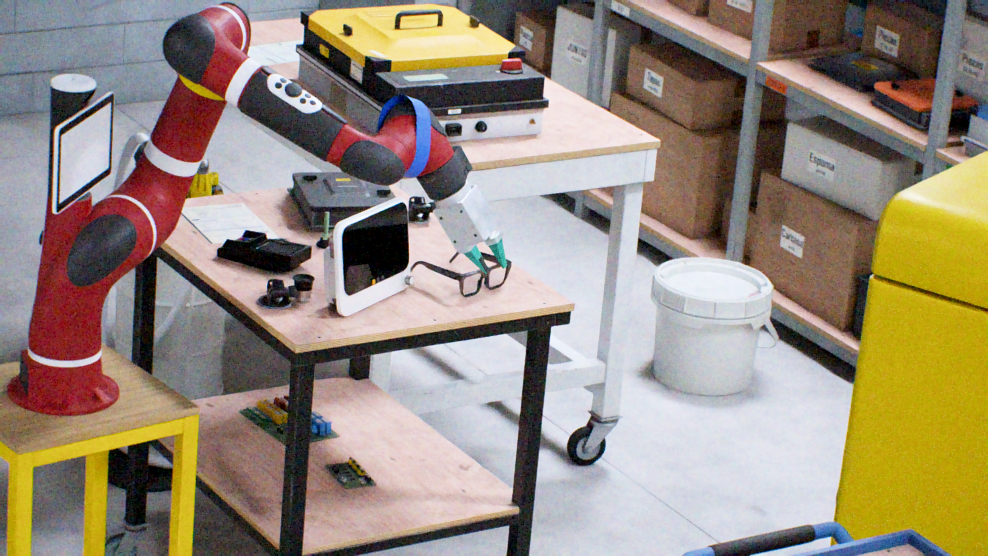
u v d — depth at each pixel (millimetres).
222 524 6329
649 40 8441
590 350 7468
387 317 5396
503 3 8965
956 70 6957
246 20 5198
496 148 6334
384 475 5786
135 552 6079
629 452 6883
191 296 6360
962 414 4708
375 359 6309
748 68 7622
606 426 6737
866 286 7345
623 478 6741
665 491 6693
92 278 5178
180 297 6299
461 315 5439
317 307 5413
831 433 7097
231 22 5140
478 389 6503
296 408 5319
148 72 9060
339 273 5339
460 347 7409
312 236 5769
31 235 7896
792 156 7603
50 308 5216
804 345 7632
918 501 4794
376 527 5561
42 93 8884
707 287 7291
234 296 5428
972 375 4681
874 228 7402
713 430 7050
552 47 8733
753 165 7706
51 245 5210
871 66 7495
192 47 5034
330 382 6205
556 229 8313
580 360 6684
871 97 7375
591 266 8052
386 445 5923
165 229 5311
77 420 5244
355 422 6018
